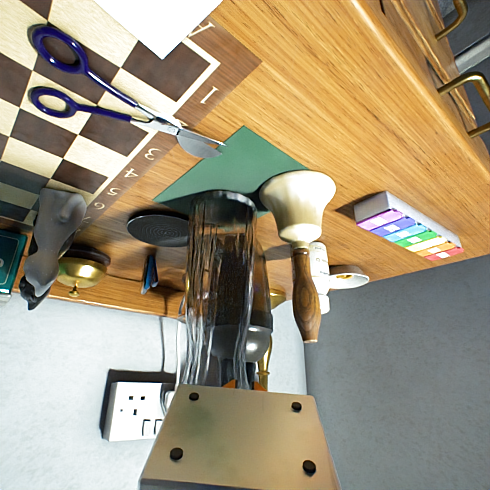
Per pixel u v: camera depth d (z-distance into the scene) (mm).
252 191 361
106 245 504
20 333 523
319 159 313
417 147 297
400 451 708
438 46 501
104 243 497
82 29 204
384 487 714
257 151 302
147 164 323
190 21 197
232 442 167
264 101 252
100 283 612
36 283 330
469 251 508
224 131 281
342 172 331
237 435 172
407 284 799
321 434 178
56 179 348
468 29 859
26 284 376
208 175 336
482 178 338
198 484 141
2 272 439
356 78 233
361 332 850
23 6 196
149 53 217
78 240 488
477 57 832
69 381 547
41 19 201
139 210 405
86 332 589
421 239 411
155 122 266
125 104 256
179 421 179
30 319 538
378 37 207
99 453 545
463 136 292
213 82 237
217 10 193
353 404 811
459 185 350
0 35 212
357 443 777
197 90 243
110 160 318
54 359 543
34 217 425
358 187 355
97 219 428
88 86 241
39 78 236
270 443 168
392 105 254
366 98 249
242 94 246
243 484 143
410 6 418
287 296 760
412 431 702
